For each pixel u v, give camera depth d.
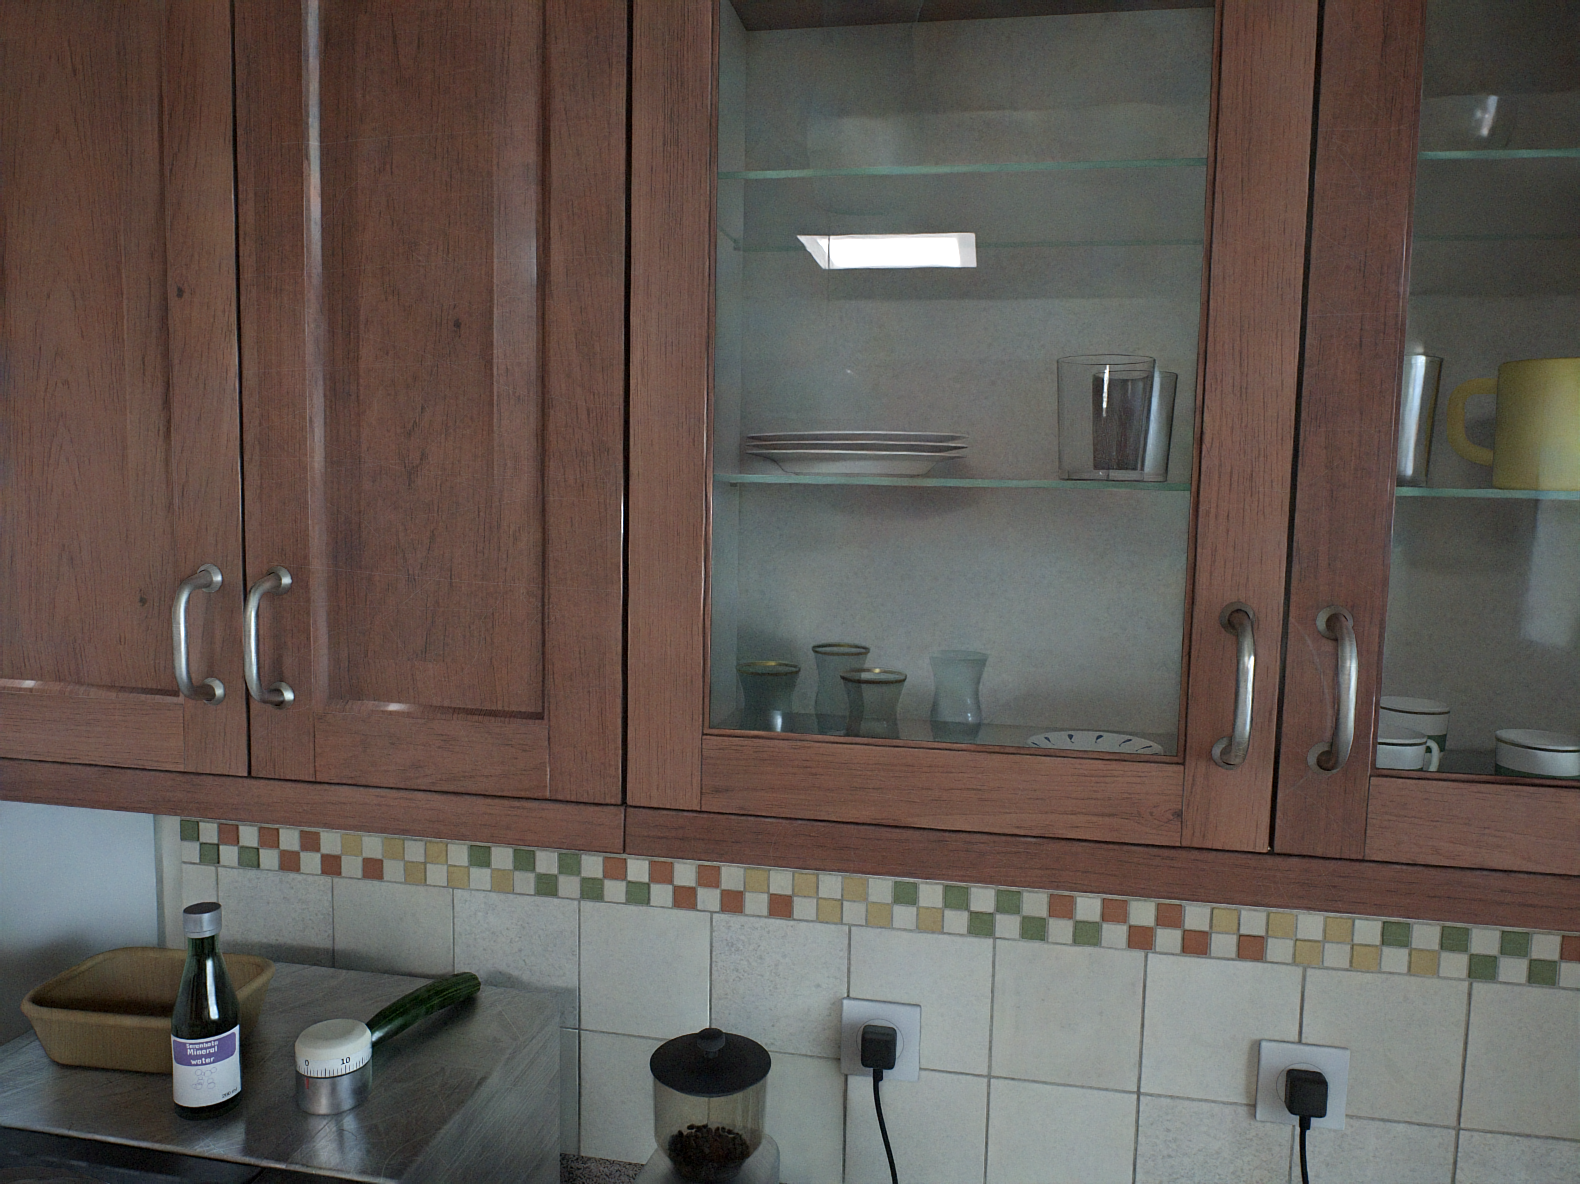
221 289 0.918
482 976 1.286
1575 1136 1.083
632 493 0.868
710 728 0.878
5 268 0.956
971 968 1.179
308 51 0.888
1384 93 0.747
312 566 0.926
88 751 0.981
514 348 0.881
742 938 1.224
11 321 0.959
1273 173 0.764
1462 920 0.785
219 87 0.903
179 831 1.354
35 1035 1.079
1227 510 0.789
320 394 0.916
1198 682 0.803
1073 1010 1.164
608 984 1.258
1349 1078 1.118
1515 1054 1.087
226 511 0.935
